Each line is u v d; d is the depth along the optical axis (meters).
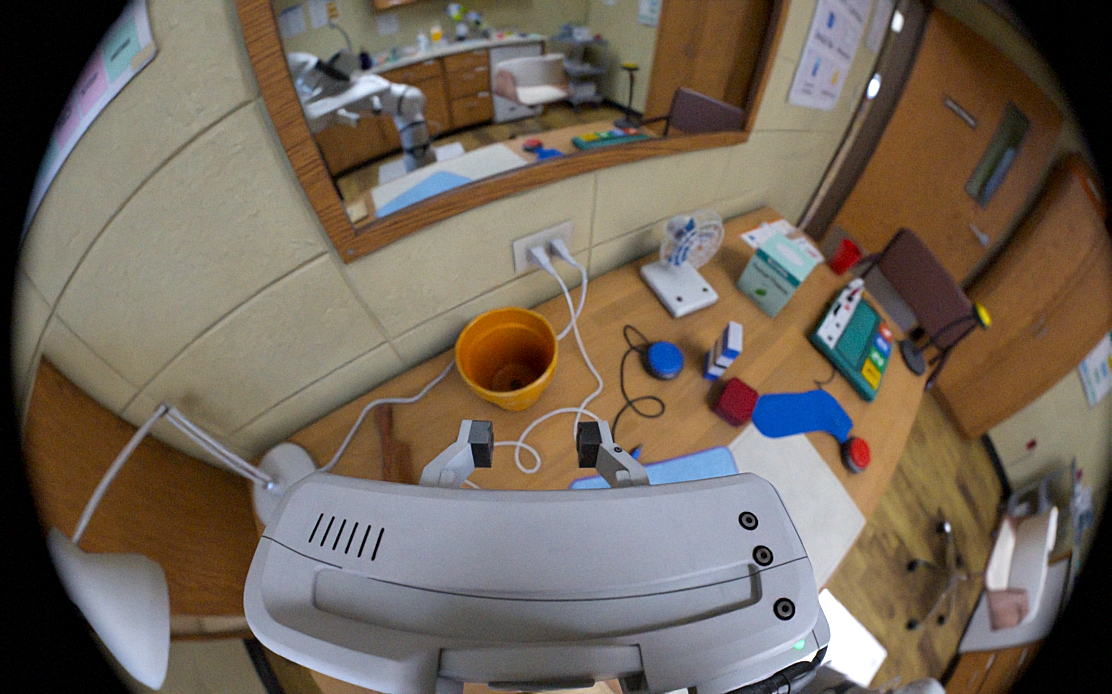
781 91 0.516
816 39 0.400
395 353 0.519
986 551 0.667
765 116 0.566
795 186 0.972
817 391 0.544
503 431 0.498
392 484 0.103
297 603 0.054
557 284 0.648
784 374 0.570
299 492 0.088
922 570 0.788
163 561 0.142
